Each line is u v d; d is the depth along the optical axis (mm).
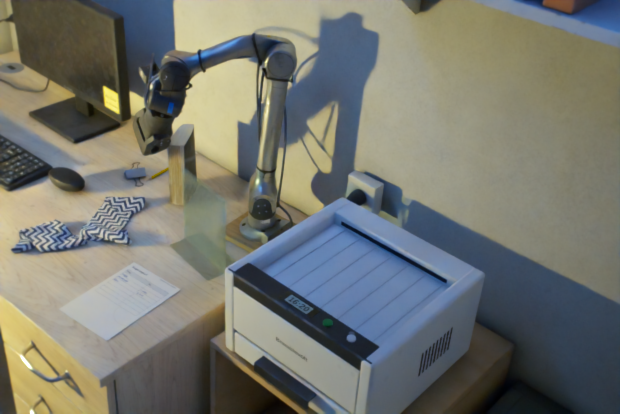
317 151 1967
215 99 2158
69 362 1719
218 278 1860
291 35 1873
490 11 1504
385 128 1788
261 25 1927
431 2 1582
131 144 2319
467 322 1652
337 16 1756
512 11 1179
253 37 1707
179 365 1791
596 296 1594
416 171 1777
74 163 2221
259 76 2003
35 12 2295
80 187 2082
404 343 1451
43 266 1862
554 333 1699
